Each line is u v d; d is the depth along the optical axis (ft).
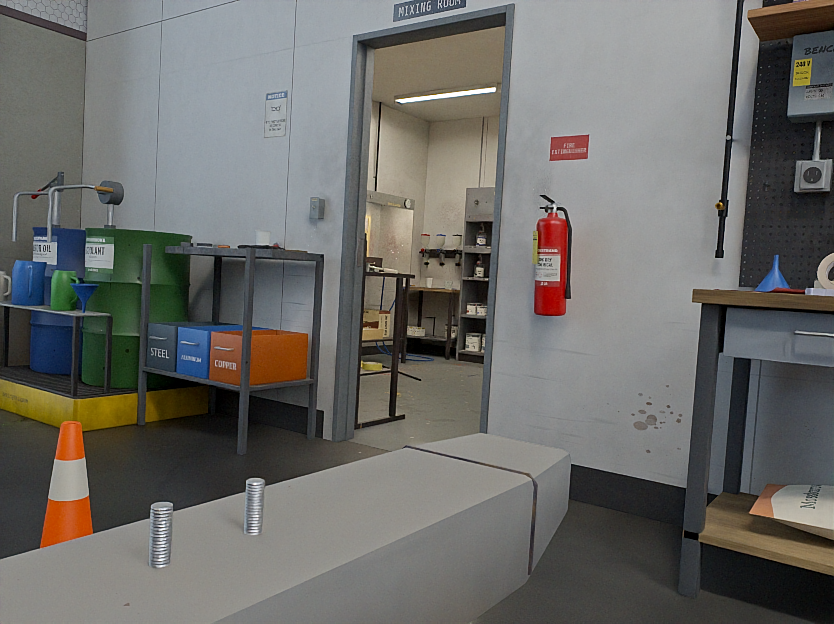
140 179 15.337
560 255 9.185
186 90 14.372
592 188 9.376
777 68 8.005
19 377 13.262
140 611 1.139
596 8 9.316
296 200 12.583
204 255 12.765
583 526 8.542
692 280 8.646
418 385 19.013
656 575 7.194
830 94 7.418
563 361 9.645
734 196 8.357
